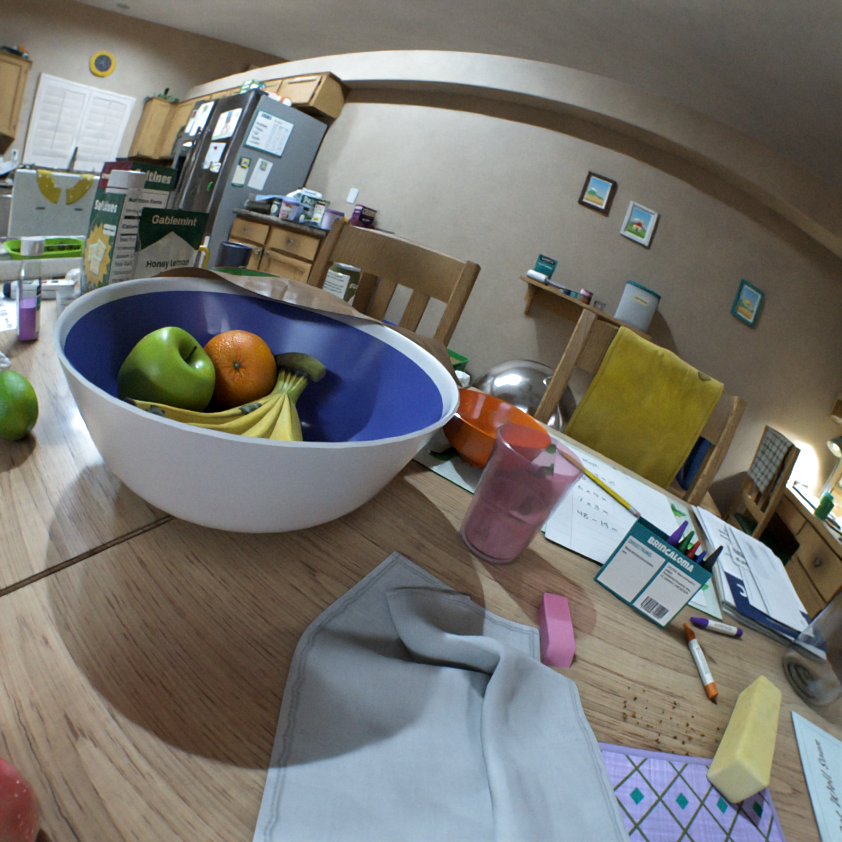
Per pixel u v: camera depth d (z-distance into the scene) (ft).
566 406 3.540
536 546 1.052
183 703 0.350
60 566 0.410
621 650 0.729
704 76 5.112
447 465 1.303
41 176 1.785
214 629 0.496
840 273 3.729
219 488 0.475
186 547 0.618
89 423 0.432
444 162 6.883
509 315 7.068
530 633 0.730
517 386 3.520
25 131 5.269
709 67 4.640
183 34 7.589
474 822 0.302
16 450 0.525
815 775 0.315
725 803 0.300
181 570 0.567
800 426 4.762
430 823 0.293
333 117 7.556
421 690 0.496
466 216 6.982
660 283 5.699
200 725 0.332
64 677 0.266
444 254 2.680
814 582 2.617
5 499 0.418
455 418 1.269
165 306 0.936
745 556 1.291
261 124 6.141
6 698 0.188
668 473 2.042
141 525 0.601
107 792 0.180
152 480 0.465
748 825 0.250
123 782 0.201
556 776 0.390
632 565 0.899
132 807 0.181
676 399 1.966
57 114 5.851
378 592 0.721
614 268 6.022
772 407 5.043
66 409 0.740
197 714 0.346
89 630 0.355
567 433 2.290
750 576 1.141
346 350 1.222
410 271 2.769
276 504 0.538
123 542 0.543
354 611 0.656
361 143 7.548
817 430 4.558
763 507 5.276
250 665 0.468
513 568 0.932
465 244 7.124
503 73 5.350
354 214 7.307
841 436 3.974
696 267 5.305
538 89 5.195
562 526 1.181
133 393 0.680
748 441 5.390
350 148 7.694
